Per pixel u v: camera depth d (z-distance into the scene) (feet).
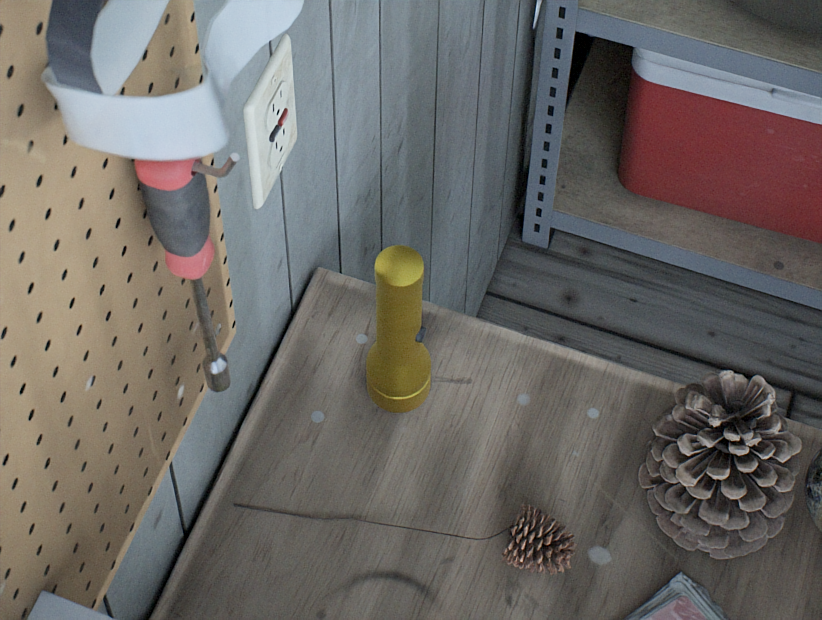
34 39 2.330
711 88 6.989
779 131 7.048
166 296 3.175
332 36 4.086
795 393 7.416
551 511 4.032
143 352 3.138
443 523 4.021
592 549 3.965
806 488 3.892
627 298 7.760
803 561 3.933
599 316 7.703
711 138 7.237
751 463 3.698
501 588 3.913
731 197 7.496
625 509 4.029
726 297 7.747
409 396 4.159
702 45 6.532
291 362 4.315
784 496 3.812
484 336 4.346
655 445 3.916
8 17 2.237
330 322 4.388
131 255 2.934
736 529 3.819
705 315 7.689
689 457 3.809
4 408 2.585
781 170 7.234
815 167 7.141
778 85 6.532
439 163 5.840
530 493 4.063
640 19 6.597
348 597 3.911
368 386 4.217
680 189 7.581
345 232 4.778
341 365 4.305
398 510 4.046
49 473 2.845
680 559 3.945
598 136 7.956
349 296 4.437
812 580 3.903
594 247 7.946
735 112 7.055
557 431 4.167
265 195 3.843
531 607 3.882
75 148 2.571
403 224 5.534
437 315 4.391
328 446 4.157
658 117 7.255
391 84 4.818
